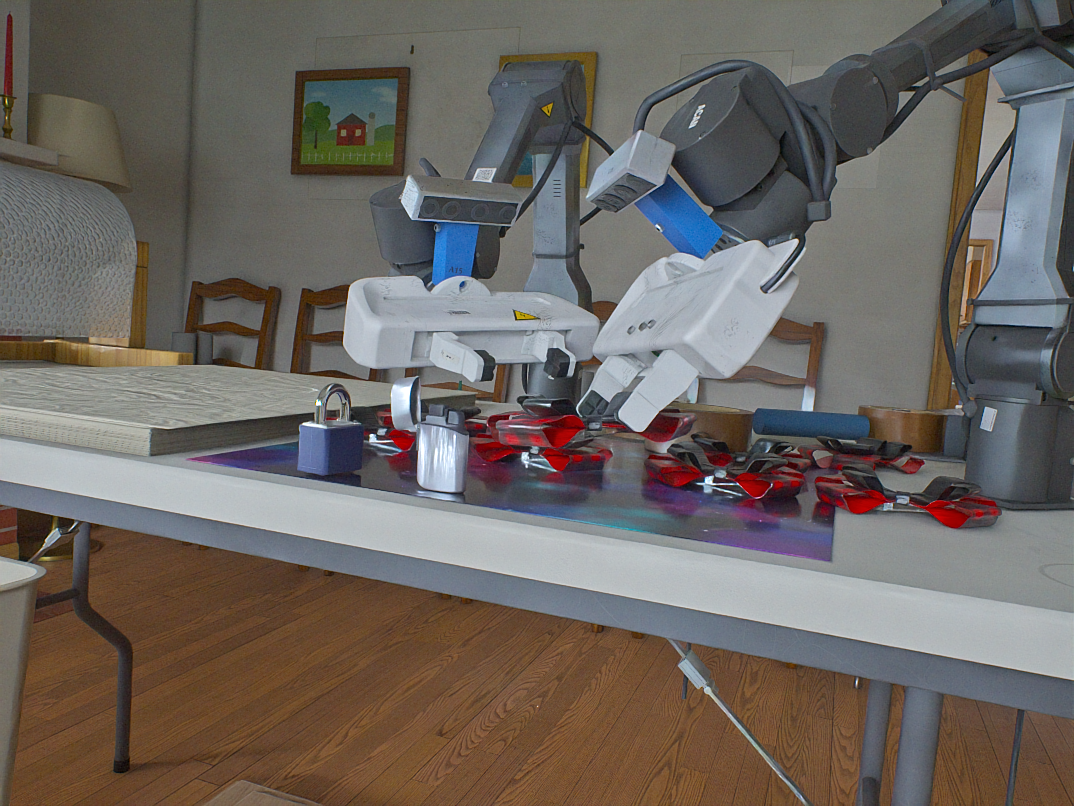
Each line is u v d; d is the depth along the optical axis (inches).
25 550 107.91
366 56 127.37
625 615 20.39
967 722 80.05
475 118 121.69
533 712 75.07
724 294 17.32
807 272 106.94
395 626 93.52
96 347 54.87
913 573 18.19
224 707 71.50
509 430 19.62
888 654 18.35
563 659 87.81
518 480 25.48
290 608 96.63
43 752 62.30
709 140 19.25
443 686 79.00
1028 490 27.63
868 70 21.71
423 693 77.18
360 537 21.34
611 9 113.91
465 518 20.39
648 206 20.92
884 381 104.46
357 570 22.99
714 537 19.95
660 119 112.40
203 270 140.25
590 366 117.65
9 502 27.53
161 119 133.53
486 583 21.65
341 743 67.00
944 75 23.22
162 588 100.02
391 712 72.95
